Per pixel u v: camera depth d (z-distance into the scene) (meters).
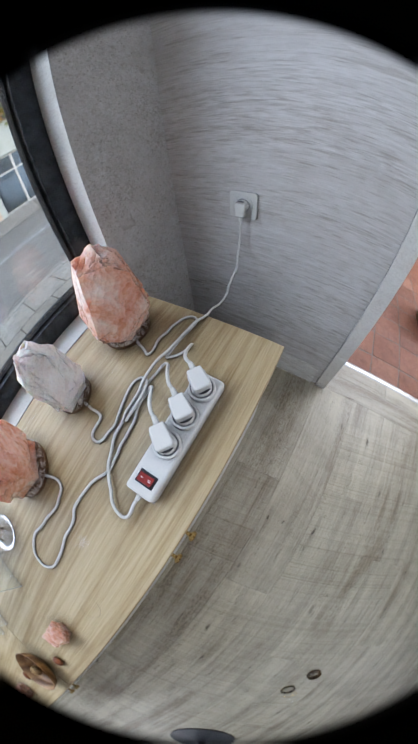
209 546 0.704
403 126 0.116
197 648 0.448
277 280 0.659
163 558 0.277
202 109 0.259
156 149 0.366
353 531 0.677
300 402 0.970
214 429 0.381
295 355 0.928
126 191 0.392
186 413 0.329
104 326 0.384
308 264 0.550
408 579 0.487
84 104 0.139
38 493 0.318
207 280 0.818
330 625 0.458
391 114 0.108
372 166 0.238
